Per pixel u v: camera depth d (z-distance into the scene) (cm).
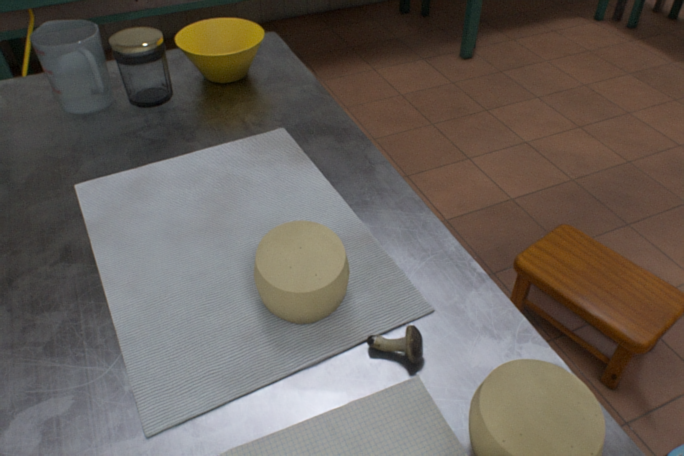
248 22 108.0
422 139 253.6
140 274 68.9
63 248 72.7
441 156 243.8
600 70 302.7
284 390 57.4
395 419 54.9
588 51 319.9
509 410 47.3
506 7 368.2
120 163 86.5
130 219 76.4
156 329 62.7
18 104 99.7
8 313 64.8
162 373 58.5
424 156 243.8
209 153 87.9
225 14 337.9
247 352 60.4
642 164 239.3
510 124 262.8
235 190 81.1
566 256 166.2
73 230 75.3
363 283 67.8
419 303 65.4
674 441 148.0
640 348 143.4
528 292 172.0
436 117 267.5
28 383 58.0
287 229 63.6
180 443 53.2
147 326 63.0
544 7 368.2
